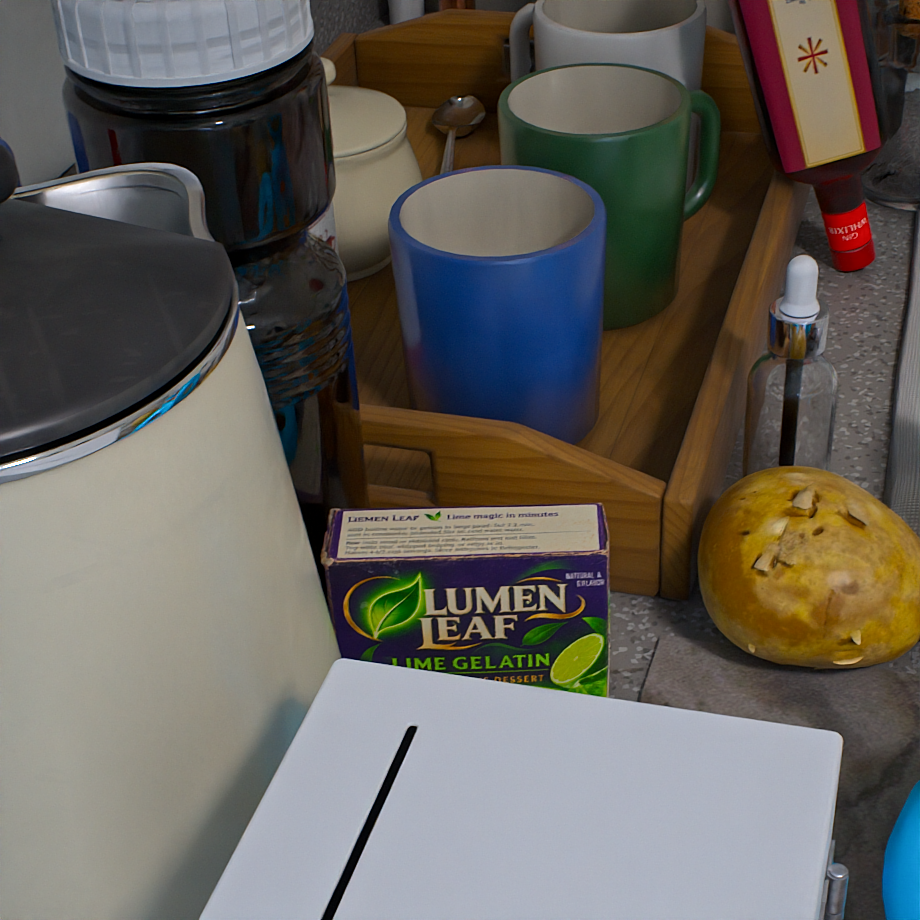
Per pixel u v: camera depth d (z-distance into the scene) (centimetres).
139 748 34.0
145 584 32.5
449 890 28.3
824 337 59.3
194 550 33.2
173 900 36.2
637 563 59.2
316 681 38.4
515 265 59.1
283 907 28.1
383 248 76.3
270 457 35.7
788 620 53.2
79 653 32.3
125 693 33.2
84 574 31.6
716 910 27.7
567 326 61.6
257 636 35.5
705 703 55.3
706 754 30.6
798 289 58.2
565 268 60.0
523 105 72.4
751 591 53.4
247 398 34.5
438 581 50.9
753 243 71.5
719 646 57.6
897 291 77.0
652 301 72.6
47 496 30.5
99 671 32.7
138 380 30.9
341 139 72.8
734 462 66.6
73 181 39.1
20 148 71.5
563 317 61.3
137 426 31.1
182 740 34.6
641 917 27.7
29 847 34.1
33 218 35.4
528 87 72.2
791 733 31.0
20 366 30.6
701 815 29.4
